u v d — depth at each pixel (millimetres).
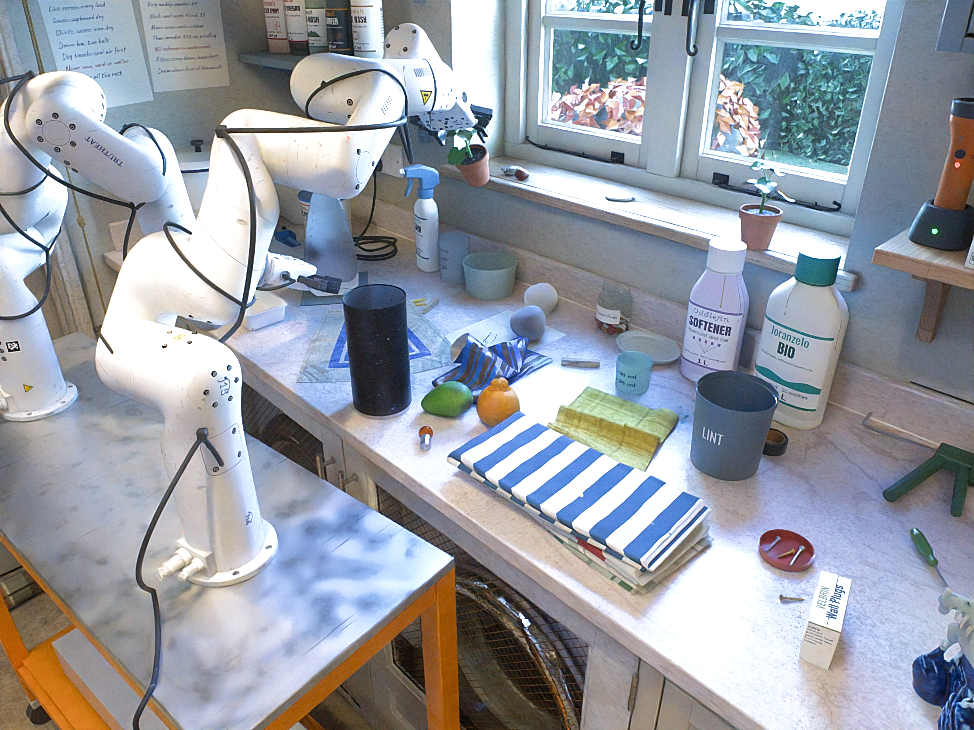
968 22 815
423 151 1856
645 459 1096
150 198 1048
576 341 1447
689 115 1495
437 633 966
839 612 760
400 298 1181
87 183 1821
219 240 784
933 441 1135
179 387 762
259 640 817
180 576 861
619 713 925
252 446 1151
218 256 784
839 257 1059
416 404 1240
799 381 1131
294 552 942
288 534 972
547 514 932
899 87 1027
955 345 1087
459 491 1035
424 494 1054
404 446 1132
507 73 1786
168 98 1886
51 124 951
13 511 1009
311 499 1036
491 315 1555
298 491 1052
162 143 1074
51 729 1684
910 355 1141
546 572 897
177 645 810
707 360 1269
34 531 973
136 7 1757
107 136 984
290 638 820
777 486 1042
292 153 840
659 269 1444
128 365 789
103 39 1731
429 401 1187
